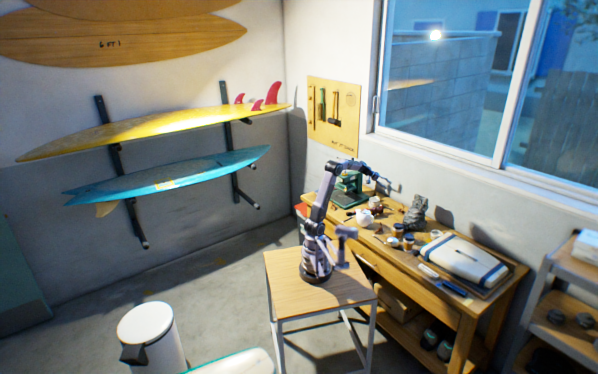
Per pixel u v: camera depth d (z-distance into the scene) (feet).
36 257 8.657
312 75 9.958
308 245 6.222
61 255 8.992
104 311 9.112
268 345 8.047
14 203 7.990
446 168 7.023
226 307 9.150
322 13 8.881
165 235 10.579
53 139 8.013
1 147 7.499
